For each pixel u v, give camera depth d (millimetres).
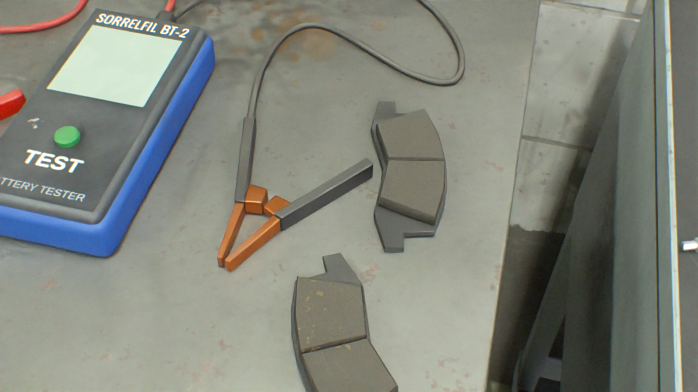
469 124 608
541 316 1121
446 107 619
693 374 488
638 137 685
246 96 620
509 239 1178
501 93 632
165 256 519
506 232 542
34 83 621
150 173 545
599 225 787
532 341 1170
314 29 676
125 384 460
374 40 669
